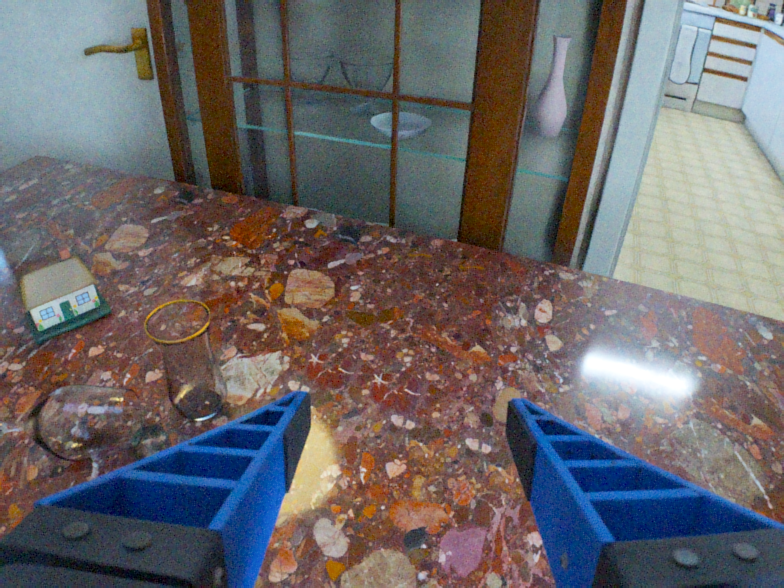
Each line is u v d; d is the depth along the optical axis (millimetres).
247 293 633
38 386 493
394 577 361
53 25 1044
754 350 568
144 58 1016
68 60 1086
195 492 95
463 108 697
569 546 94
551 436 125
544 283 667
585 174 703
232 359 540
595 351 565
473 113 694
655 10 787
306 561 369
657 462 444
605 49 606
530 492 125
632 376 534
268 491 110
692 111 4311
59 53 1083
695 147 3554
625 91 883
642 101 877
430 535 390
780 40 3270
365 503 411
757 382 525
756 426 475
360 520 399
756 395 509
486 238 791
